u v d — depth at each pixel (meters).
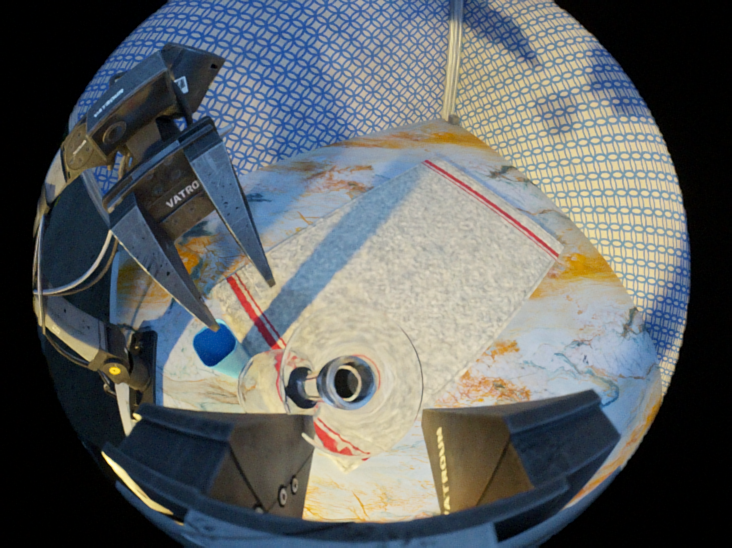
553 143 0.574
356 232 0.602
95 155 0.148
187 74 0.164
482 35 0.563
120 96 0.098
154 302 0.525
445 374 0.435
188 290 0.161
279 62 0.549
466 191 0.668
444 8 0.552
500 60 0.573
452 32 0.624
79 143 0.123
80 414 1.000
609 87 0.307
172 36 0.343
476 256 0.560
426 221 0.614
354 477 0.353
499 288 0.517
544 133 0.585
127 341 0.470
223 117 0.591
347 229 0.608
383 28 0.571
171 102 0.144
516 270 0.538
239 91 0.560
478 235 0.590
